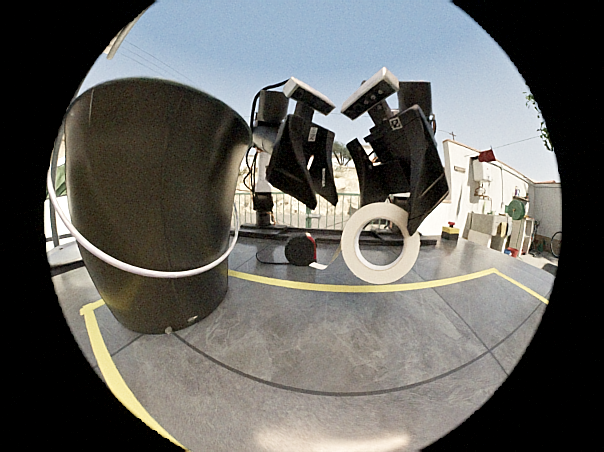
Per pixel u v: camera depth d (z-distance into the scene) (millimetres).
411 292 189
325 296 209
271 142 220
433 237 521
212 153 120
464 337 67
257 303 185
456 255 294
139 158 60
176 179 91
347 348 111
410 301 168
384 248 428
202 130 98
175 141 81
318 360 99
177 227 100
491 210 1219
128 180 57
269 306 182
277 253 395
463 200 1495
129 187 59
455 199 1532
